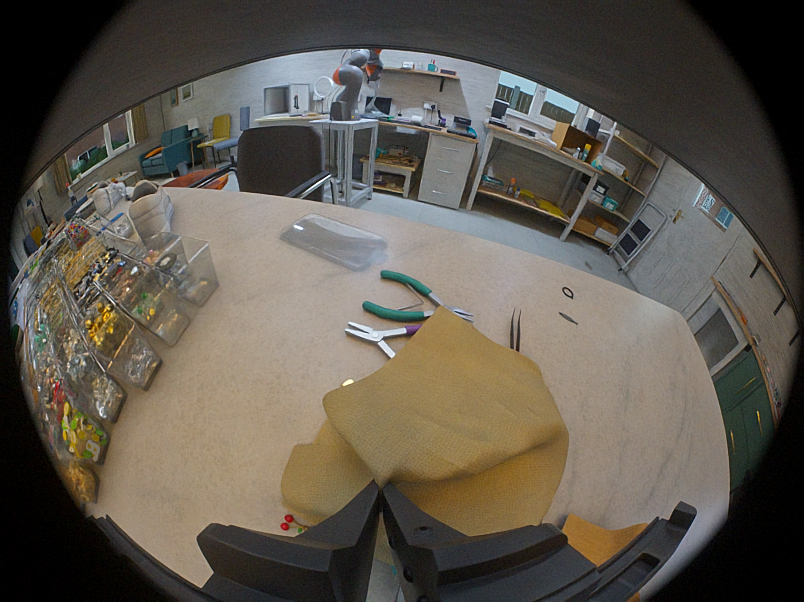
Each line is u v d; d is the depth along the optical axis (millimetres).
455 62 1689
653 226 1610
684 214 1137
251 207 370
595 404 184
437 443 100
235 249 281
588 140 1785
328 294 251
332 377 184
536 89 1768
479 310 266
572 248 2147
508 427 112
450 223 2001
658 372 215
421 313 239
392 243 338
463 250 353
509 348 223
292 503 87
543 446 122
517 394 168
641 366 224
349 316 234
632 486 103
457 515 97
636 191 1881
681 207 1170
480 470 92
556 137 1824
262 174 820
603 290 346
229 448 118
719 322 662
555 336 251
